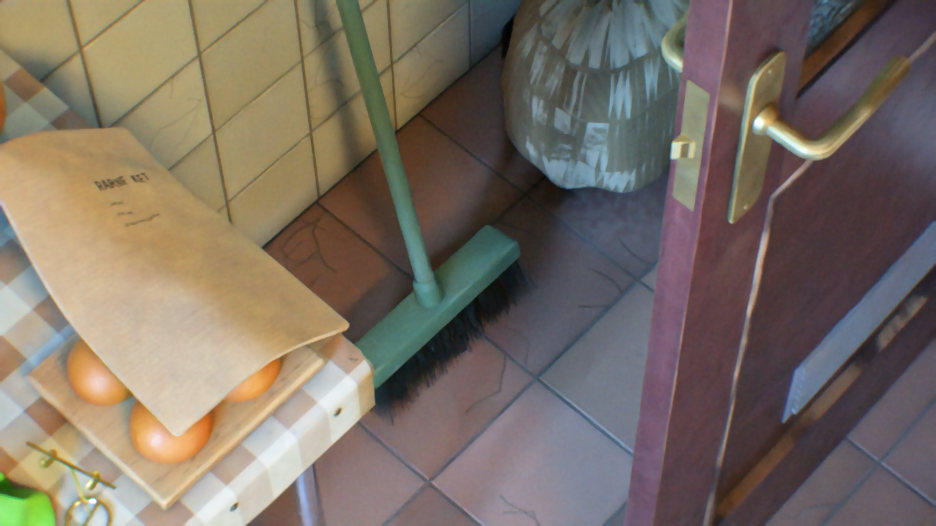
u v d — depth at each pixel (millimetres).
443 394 2602
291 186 2688
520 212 2752
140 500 1685
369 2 2559
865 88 1726
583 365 2622
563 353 2633
